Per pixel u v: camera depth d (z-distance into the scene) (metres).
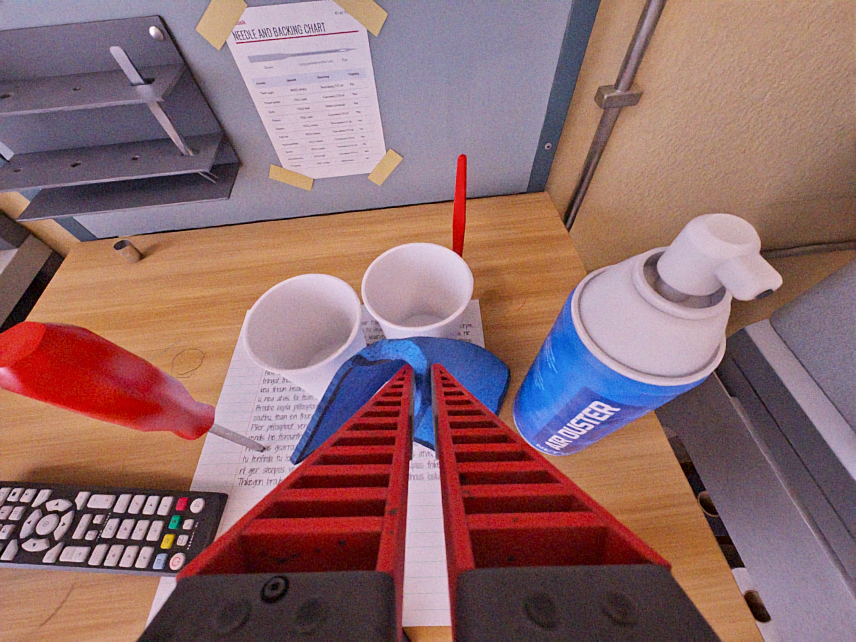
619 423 0.174
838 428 0.303
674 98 0.393
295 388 0.297
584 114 0.397
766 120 0.429
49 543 0.225
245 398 0.294
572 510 0.067
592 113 0.397
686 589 0.212
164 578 0.227
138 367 0.145
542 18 0.280
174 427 0.173
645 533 0.229
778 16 0.335
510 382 0.292
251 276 0.372
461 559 0.051
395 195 0.412
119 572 0.218
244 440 0.238
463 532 0.056
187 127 0.319
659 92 0.385
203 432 0.191
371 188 0.400
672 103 0.398
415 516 0.240
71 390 0.122
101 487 0.244
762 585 0.379
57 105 0.245
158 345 0.329
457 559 0.051
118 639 0.212
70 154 0.317
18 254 0.428
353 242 0.394
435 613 0.211
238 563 0.057
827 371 0.294
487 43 0.291
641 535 0.228
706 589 0.212
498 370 0.280
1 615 0.221
